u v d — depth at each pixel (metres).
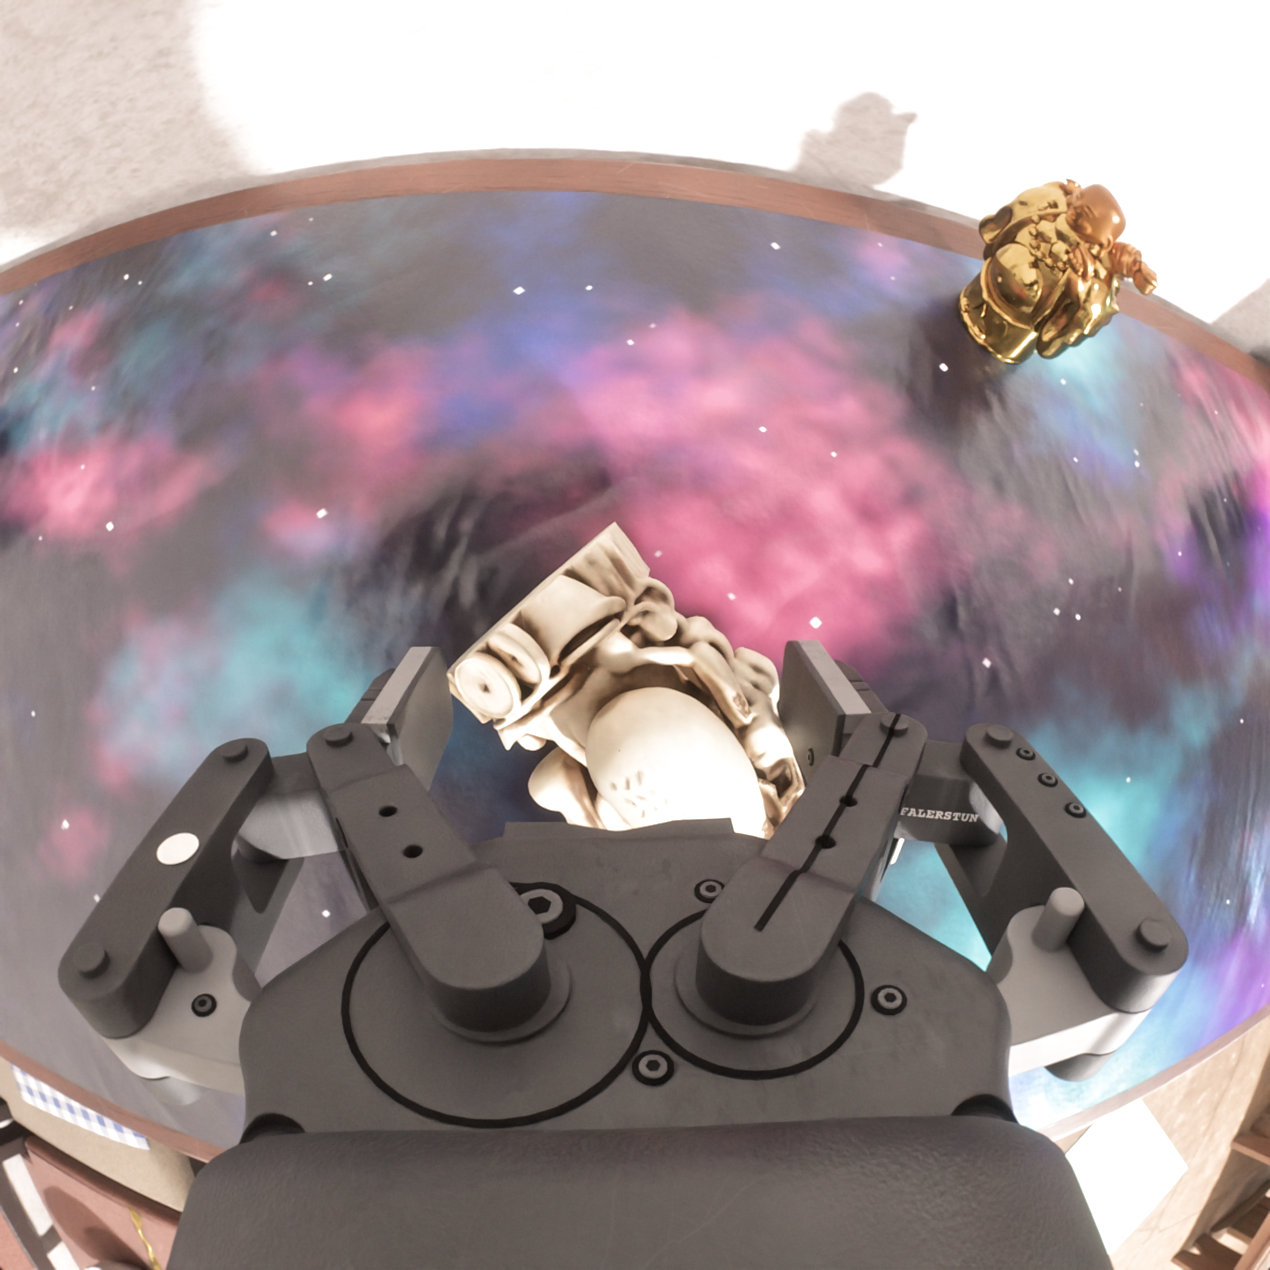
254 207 0.208
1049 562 0.204
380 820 0.072
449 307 0.202
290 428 0.190
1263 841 0.193
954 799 0.095
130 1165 0.372
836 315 0.214
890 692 0.190
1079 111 0.165
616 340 0.204
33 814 0.157
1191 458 0.224
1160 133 0.155
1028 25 0.131
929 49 0.161
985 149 0.208
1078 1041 0.052
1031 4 0.120
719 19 0.165
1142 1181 0.834
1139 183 0.191
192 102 0.168
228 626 0.177
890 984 0.055
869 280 0.219
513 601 0.186
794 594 0.193
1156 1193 0.822
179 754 0.168
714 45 0.179
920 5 0.140
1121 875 0.062
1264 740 0.202
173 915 0.057
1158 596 0.207
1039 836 0.072
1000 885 0.080
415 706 0.117
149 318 0.194
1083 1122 0.165
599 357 0.202
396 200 0.211
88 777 0.163
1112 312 0.162
